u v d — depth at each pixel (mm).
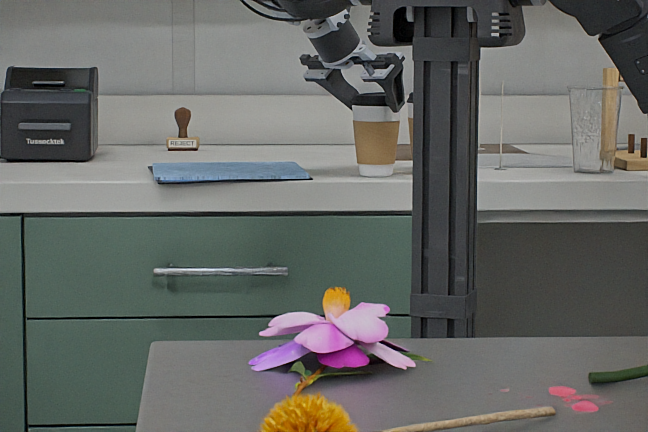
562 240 2702
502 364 1007
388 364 1006
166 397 918
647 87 1769
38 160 2363
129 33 2634
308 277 2111
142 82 2645
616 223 2705
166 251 2095
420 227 1789
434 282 1792
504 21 1824
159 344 1063
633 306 2724
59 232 2082
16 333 2094
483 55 2678
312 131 2658
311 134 2658
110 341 2104
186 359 1018
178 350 1045
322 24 2063
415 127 1778
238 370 987
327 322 991
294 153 2496
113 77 2641
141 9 2631
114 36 2633
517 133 2681
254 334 2116
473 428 852
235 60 2651
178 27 2637
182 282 2101
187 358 1021
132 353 2108
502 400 914
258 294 2110
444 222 1781
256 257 2104
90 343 2102
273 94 2662
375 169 2136
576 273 2711
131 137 2639
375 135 2124
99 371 2108
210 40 2645
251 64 2654
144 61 2641
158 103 2635
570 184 2119
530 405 902
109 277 2094
